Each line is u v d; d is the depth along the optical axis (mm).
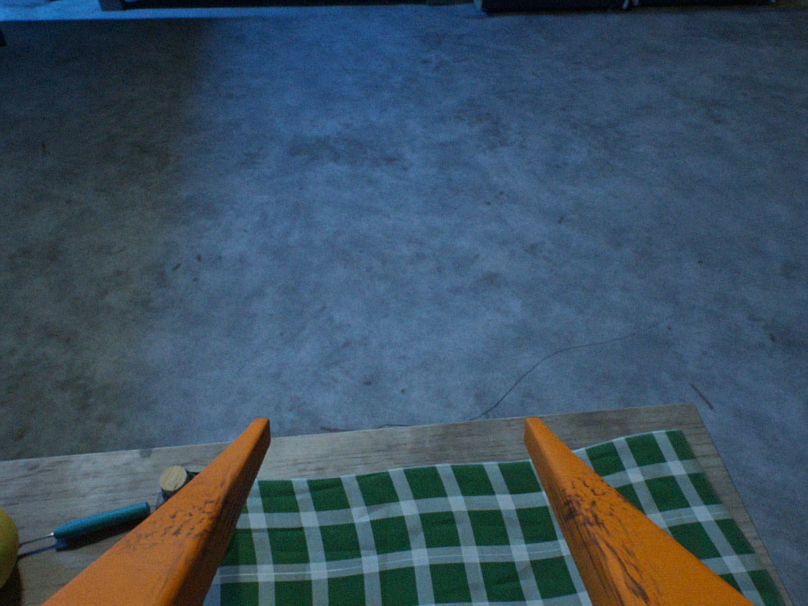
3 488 441
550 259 1674
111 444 1269
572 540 121
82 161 1900
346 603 396
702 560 420
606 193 1873
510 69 2366
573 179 1915
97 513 430
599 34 2586
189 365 1406
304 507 436
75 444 1267
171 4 2653
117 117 2066
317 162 1934
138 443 1273
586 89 2282
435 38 2518
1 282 1558
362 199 1819
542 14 2699
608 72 2373
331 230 1725
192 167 1897
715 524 437
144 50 2377
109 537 420
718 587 96
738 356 1471
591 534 111
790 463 1288
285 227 1727
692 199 1866
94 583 97
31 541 410
